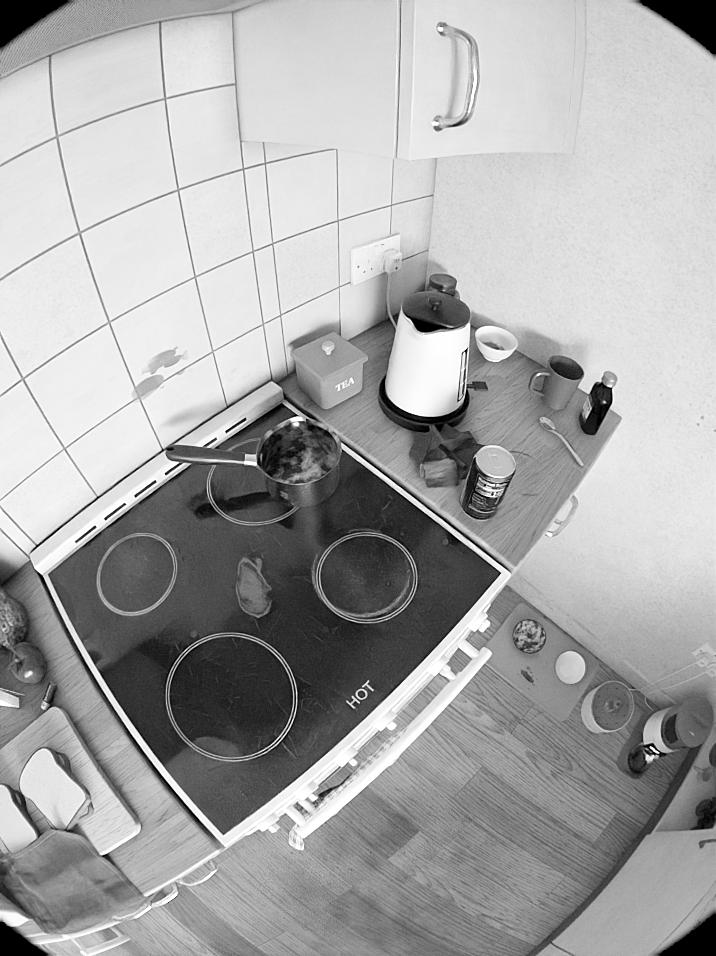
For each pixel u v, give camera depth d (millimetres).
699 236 497
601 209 619
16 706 487
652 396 781
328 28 277
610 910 599
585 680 1360
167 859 390
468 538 715
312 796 512
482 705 1340
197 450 695
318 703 550
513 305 926
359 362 821
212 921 827
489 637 1488
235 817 447
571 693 1337
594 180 587
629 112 426
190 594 642
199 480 770
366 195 743
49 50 159
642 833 930
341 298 892
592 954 424
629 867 750
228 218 584
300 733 525
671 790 1006
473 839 1051
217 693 553
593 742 1217
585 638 1408
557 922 771
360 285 908
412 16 222
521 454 800
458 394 792
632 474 934
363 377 922
